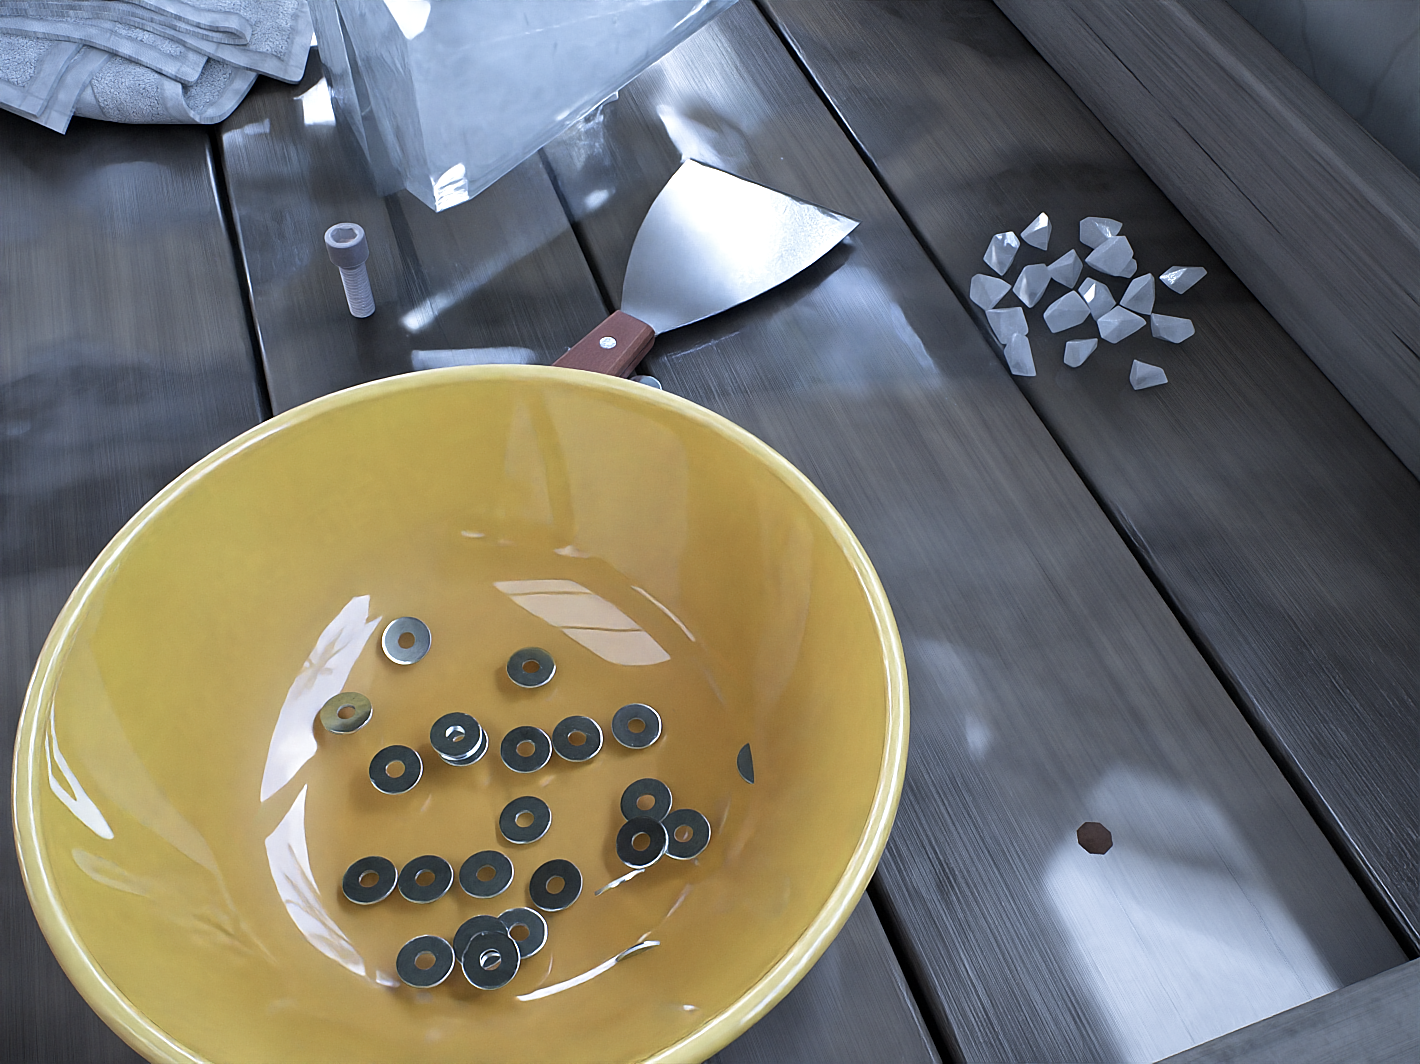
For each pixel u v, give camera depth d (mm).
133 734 413
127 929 365
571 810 456
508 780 462
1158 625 530
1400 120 640
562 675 490
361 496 475
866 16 803
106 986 329
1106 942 448
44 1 700
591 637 495
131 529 418
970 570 544
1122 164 718
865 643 411
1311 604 538
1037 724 500
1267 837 474
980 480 575
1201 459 586
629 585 493
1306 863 468
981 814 476
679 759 467
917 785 483
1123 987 439
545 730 475
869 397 604
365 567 483
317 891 433
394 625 485
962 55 779
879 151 719
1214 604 537
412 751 456
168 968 366
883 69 768
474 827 451
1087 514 564
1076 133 734
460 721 463
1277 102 604
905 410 599
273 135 713
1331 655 523
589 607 497
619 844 439
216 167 705
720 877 431
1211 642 526
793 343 624
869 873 354
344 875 433
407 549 489
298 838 443
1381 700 511
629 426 470
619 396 464
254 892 422
